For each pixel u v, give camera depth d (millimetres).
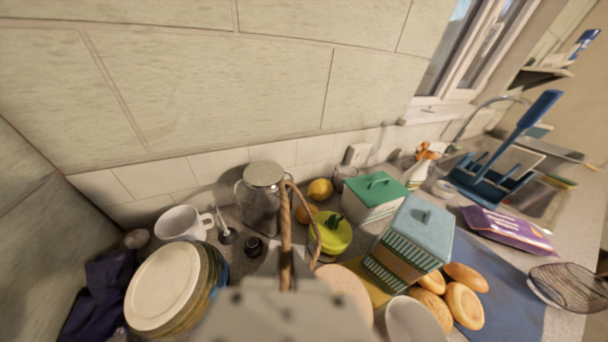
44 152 243
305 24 297
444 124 793
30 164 225
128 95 251
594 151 854
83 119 243
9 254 184
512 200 768
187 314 197
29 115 213
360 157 578
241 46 277
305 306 75
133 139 290
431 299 278
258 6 254
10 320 171
